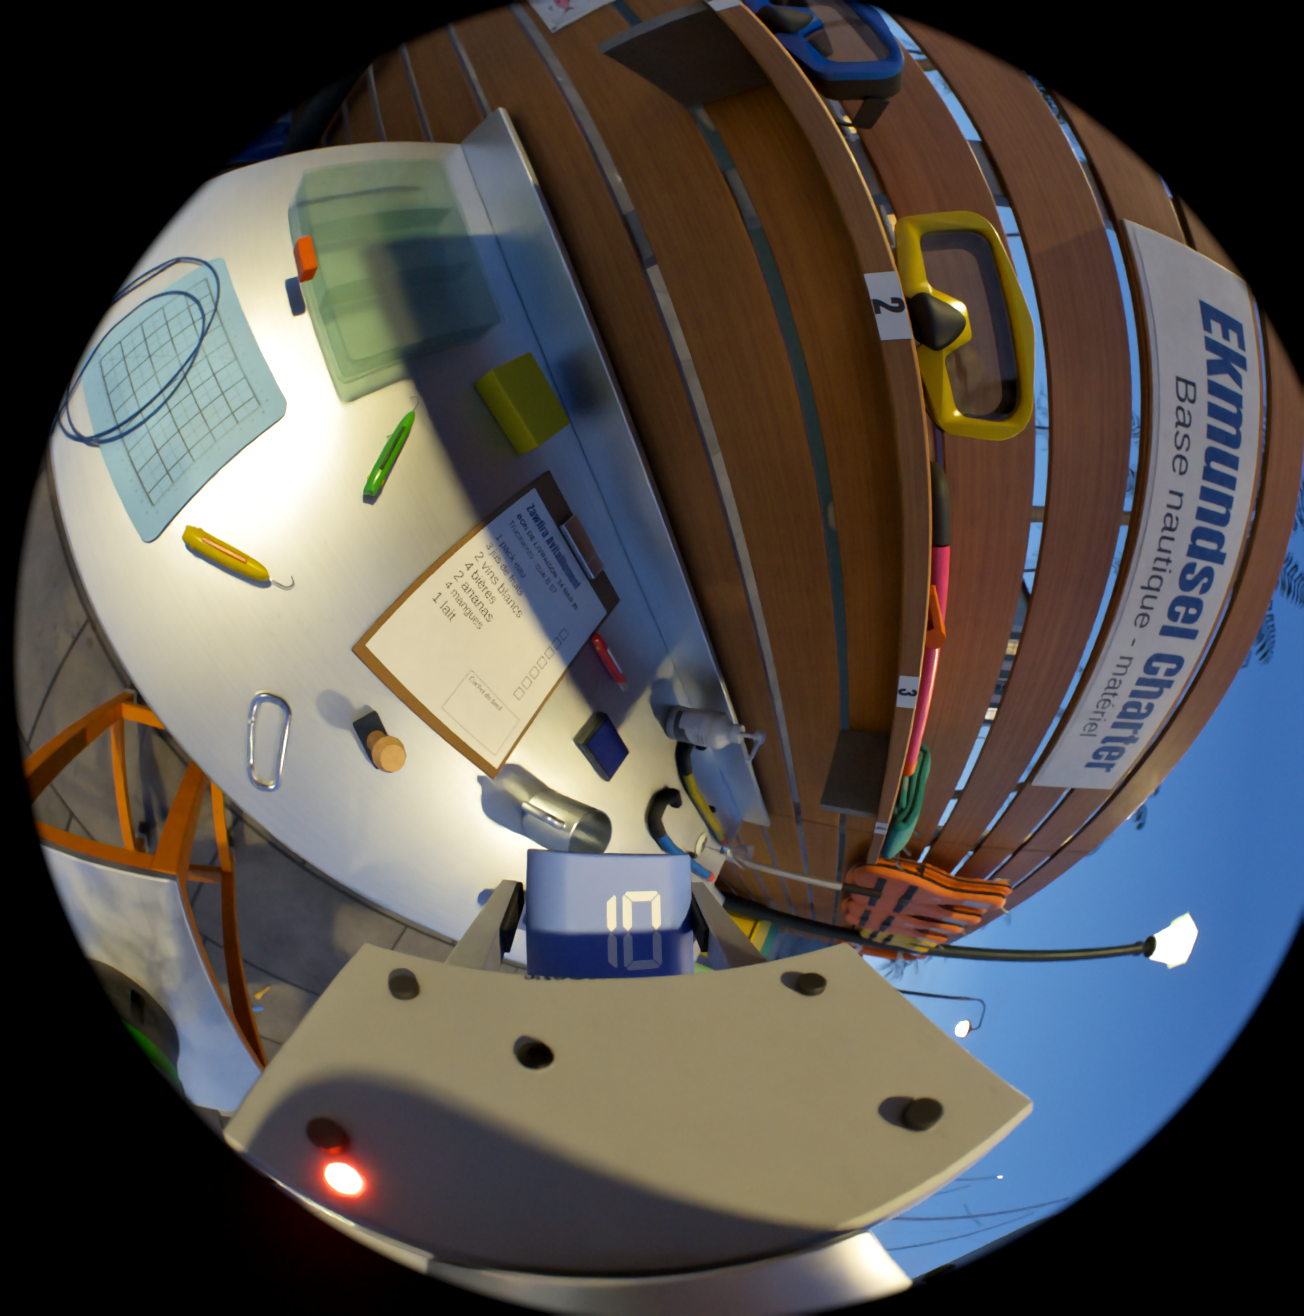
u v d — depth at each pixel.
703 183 0.201
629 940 0.102
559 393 0.438
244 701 0.174
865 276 0.122
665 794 0.716
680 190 0.214
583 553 0.497
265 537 0.181
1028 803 0.590
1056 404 0.216
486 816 0.401
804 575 0.523
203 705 0.138
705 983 0.058
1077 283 0.108
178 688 0.115
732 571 0.575
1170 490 0.162
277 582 0.195
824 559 0.492
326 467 0.218
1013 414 0.154
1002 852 0.743
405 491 0.294
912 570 0.232
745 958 0.086
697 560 0.590
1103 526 0.256
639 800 0.670
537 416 0.374
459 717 0.369
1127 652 0.303
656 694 0.696
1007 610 0.399
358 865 0.256
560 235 0.284
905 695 0.305
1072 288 0.116
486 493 0.377
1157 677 0.281
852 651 0.573
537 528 0.440
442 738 0.355
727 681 0.759
